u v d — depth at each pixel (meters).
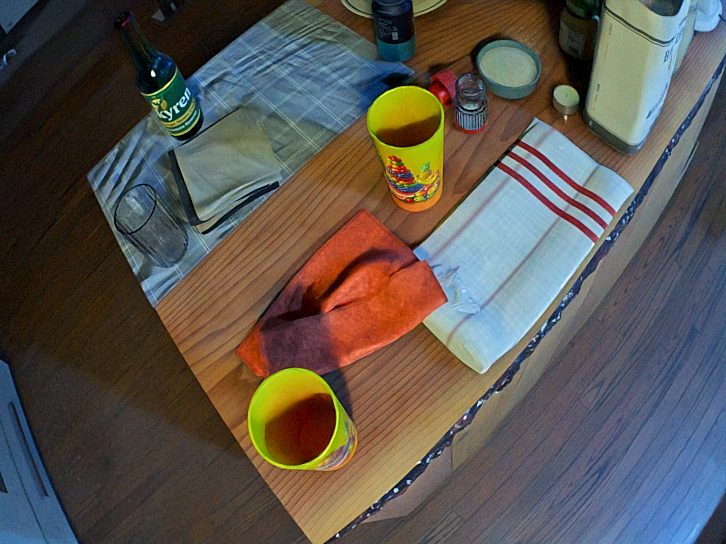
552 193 0.576
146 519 1.440
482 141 0.631
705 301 1.335
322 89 0.718
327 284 0.592
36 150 2.317
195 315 0.617
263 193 0.658
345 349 0.555
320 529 0.489
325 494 0.504
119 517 1.456
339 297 0.566
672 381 1.275
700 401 1.222
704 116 0.928
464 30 0.717
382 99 0.532
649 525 1.124
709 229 1.420
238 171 0.672
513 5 0.725
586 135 0.605
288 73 0.746
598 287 0.976
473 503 1.291
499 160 0.614
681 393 1.252
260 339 0.573
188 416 1.557
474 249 0.567
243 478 1.446
